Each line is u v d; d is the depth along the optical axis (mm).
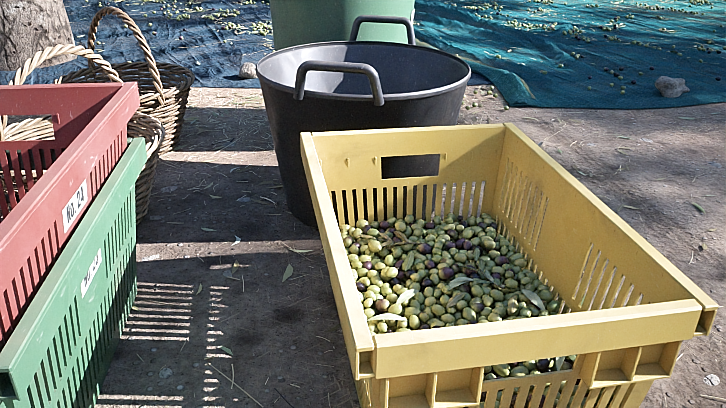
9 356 540
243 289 1124
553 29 3240
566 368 766
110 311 924
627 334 619
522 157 1033
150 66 1527
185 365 944
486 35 3072
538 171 978
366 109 1125
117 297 963
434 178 1107
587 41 2997
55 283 643
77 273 700
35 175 1101
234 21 3360
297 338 1008
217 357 962
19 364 546
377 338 574
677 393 903
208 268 1188
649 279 709
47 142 983
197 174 1576
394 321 849
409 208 1120
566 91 2230
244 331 1021
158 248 1249
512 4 4002
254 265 1200
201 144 1759
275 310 1074
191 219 1361
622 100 2153
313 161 941
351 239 1035
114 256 929
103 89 962
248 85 2265
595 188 1533
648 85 2358
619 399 707
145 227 1326
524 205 1022
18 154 995
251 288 1131
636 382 657
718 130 1936
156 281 1145
